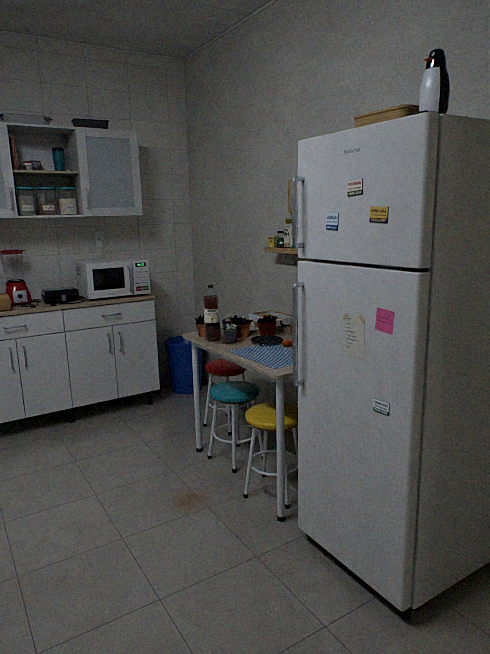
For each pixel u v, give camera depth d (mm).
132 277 3646
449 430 1699
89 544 2261
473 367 1711
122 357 3683
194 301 4410
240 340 2806
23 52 3391
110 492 2688
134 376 3760
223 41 3459
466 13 1956
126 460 3041
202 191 4017
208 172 3890
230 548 2210
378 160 1556
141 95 3858
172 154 4071
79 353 3509
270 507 2514
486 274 1657
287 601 1898
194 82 3887
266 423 2433
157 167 4023
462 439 1751
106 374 3641
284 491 2369
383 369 1657
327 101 2674
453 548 1844
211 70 3647
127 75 3780
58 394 3481
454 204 1509
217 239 3912
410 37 2186
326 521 2042
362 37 2413
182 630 1777
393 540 1726
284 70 2943
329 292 1836
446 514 1779
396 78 2277
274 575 2037
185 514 2472
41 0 2870
